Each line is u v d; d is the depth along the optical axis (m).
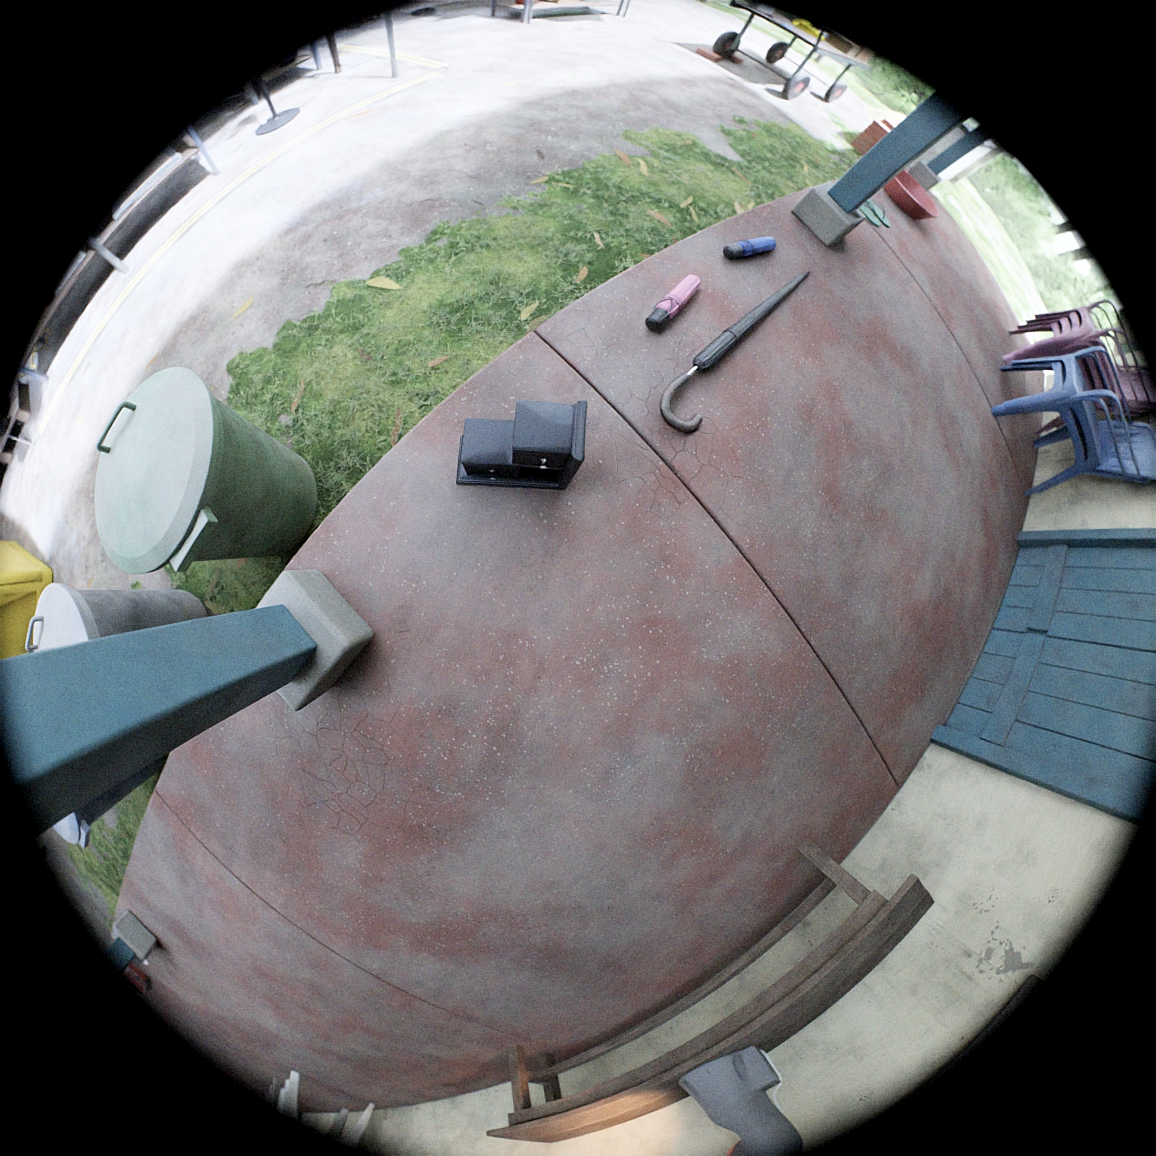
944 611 1.113
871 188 0.654
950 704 1.159
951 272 1.152
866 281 1.008
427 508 0.806
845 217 0.810
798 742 1.002
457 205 1.134
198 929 0.672
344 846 0.794
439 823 0.838
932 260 1.115
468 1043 0.877
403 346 1.152
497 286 1.194
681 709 0.927
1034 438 1.321
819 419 0.968
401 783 0.819
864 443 1.004
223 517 0.650
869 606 1.027
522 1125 0.491
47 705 0.106
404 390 1.159
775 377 0.938
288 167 0.925
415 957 0.835
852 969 0.604
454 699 0.834
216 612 1.064
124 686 0.205
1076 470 0.897
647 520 0.890
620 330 0.858
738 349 0.915
